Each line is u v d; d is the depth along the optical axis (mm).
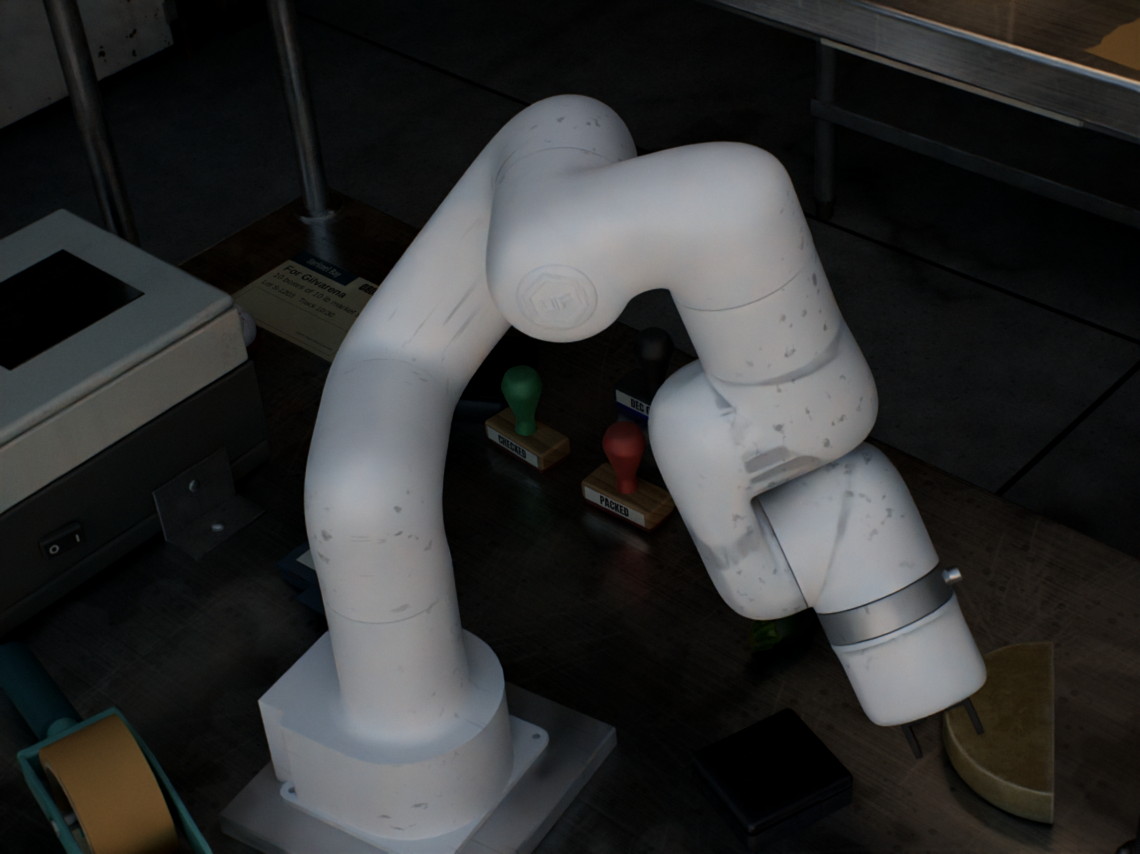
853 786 1289
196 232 3507
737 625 1409
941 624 1130
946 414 2970
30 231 1566
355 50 4003
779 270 1002
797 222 1007
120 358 1426
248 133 3769
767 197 987
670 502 1493
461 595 1453
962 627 1140
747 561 1101
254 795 1293
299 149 1833
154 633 1444
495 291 1018
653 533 1492
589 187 1006
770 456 1061
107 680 1410
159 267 1515
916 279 3249
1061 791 1276
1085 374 3024
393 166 3642
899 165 3527
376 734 1221
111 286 1496
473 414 1605
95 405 1419
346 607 1160
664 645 1399
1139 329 3103
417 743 1217
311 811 1273
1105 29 943
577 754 1301
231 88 3911
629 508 1487
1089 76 916
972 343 3104
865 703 1150
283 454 1596
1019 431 2928
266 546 1510
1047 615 1399
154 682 1405
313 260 1813
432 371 1190
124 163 3709
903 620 1115
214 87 3918
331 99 3852
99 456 1442
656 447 1081
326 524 1118
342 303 1756
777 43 3909
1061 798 1272
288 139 3742
